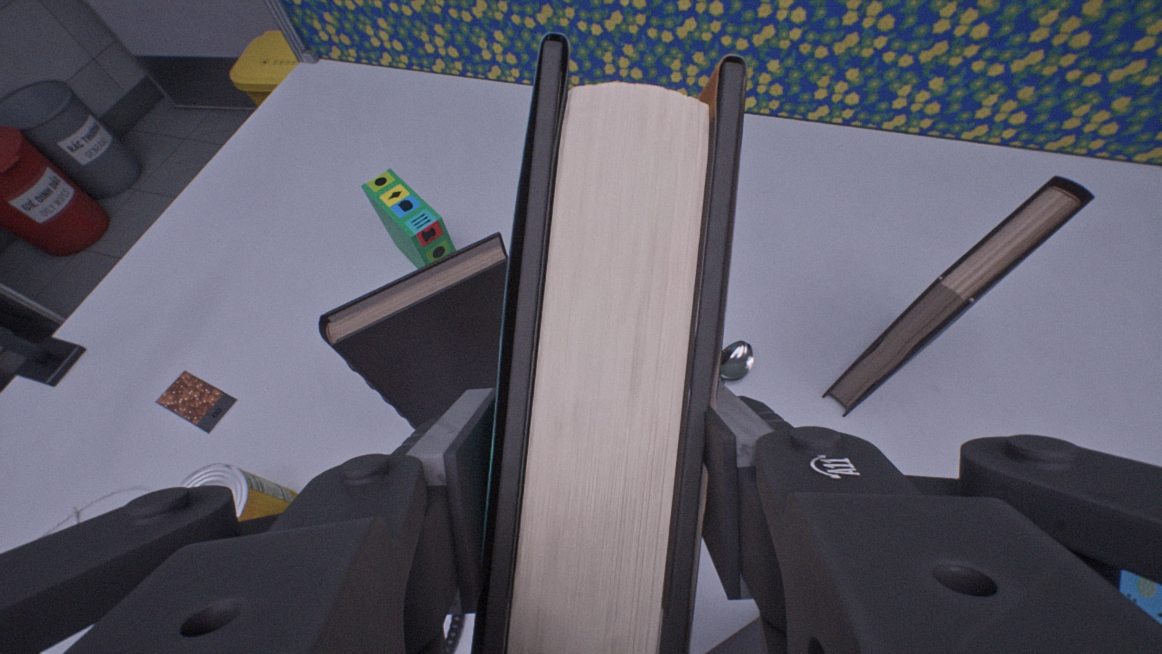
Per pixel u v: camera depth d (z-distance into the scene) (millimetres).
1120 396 561
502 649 72
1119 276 635
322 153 858
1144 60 621
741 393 594
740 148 72
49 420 641
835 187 741
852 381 530
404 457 60
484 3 803
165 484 588
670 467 75
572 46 822
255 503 482
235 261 751
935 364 595
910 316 422
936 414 566
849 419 570
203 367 664
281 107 929
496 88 912
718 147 72
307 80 965
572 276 74
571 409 74
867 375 506
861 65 719
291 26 943
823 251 686
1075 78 658
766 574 54
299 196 810
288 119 910
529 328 71
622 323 74
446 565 61
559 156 74
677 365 75
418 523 51
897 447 551
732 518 63
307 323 687
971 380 582
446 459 63
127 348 687
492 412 86
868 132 792
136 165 1987
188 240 779
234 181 838
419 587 54
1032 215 409
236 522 53
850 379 531
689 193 75
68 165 1801
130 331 701
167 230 793
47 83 1789
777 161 774
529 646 74
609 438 74
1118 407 556
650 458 75
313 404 626
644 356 75
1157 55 613
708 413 71
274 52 1597
